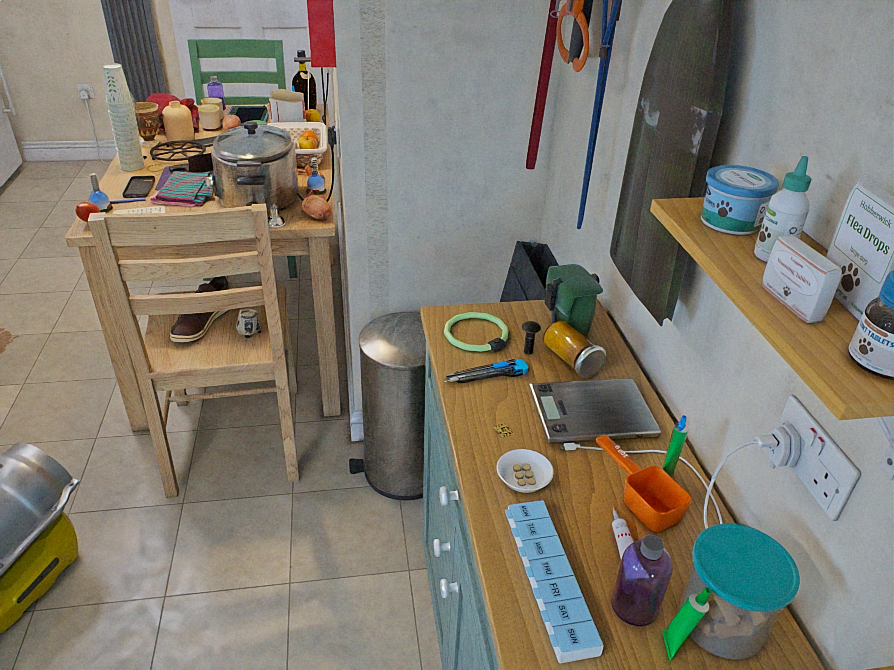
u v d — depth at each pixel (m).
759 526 1.054
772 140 0.967
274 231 2.074
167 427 2.456
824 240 0.876
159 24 4.055
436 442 1.512
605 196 1.577
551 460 1.175
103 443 2.382
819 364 0.674
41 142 4.313
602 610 0.947
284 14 4.010
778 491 1.002
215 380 2.045
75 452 2.344
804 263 0.724
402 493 2.201
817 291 0.711
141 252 2.092
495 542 1.034
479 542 1.033
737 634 0.906
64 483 1.866
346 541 2.082
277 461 2.339
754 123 1.006
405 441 2.076
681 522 1.076
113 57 4.054
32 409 2.510
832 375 0.661
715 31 0.968
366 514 2.167
